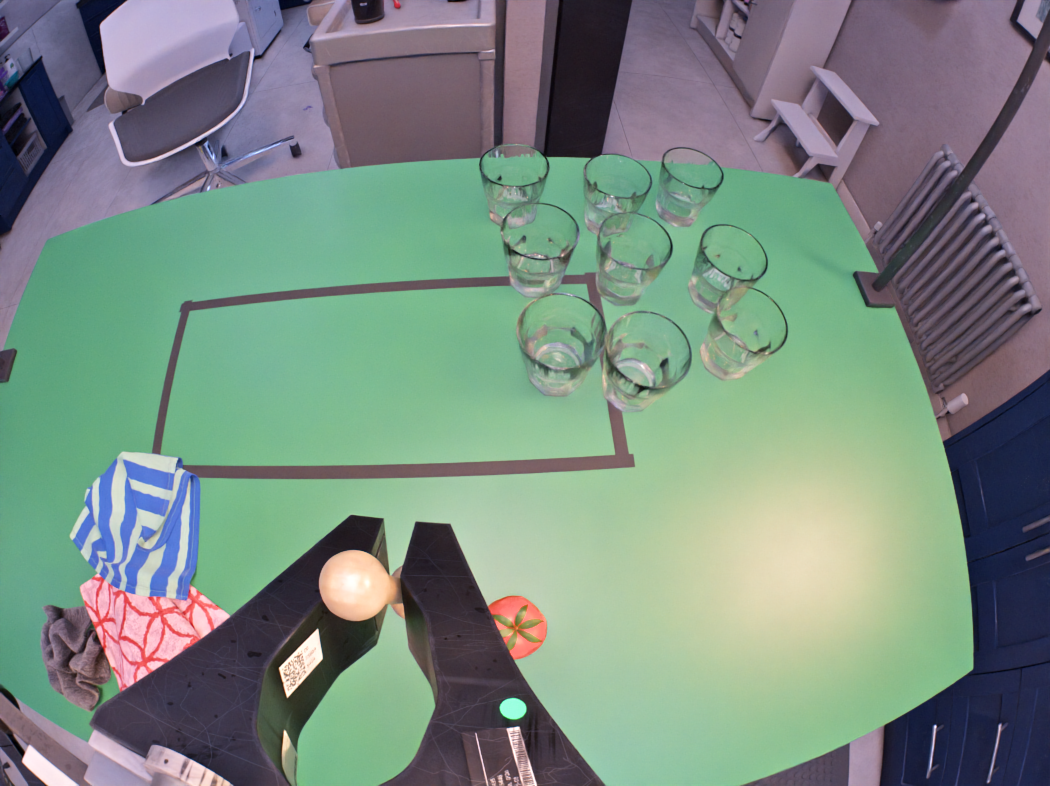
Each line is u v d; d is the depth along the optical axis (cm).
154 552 42.4
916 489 50.7
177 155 182.7
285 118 191.6
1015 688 50.0
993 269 101.4
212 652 7.2
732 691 41.1
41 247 160.0
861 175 168.9
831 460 52.0
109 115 208.7
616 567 46.4
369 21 74.3
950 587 45.0
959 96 99.4
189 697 6.1
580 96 121.6
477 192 66.2
